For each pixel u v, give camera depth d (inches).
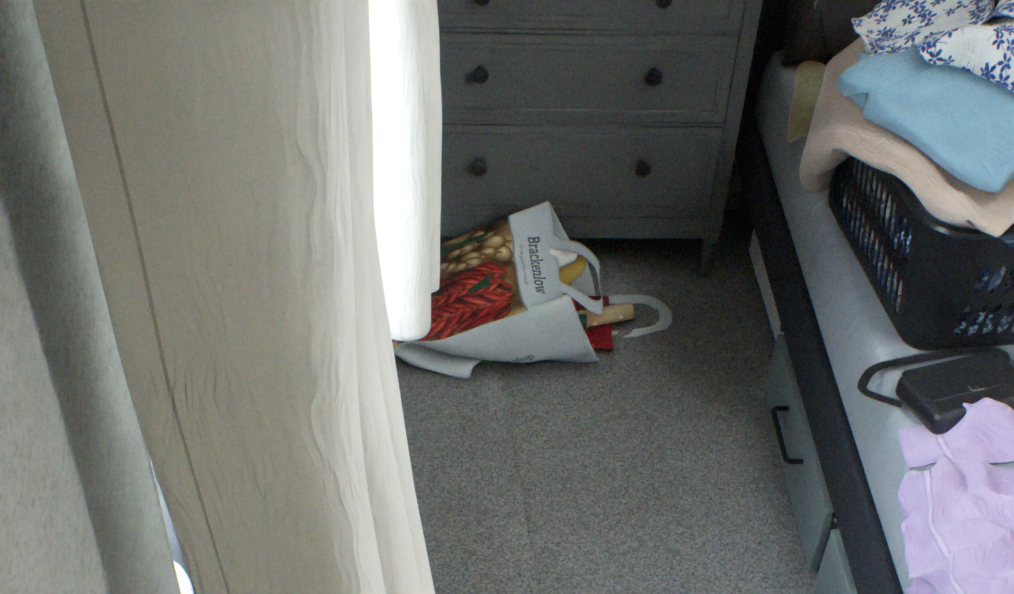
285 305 22.20
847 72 84.69
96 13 19.57
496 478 106.45
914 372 84.42
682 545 102.03
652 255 128.60
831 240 98.66
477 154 115.81
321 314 22.30
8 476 23.03
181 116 20.27
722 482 107.03
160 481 26.57
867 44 86.58
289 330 22.55
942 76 82.99
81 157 21.60
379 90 57.84
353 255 25.01
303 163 20.32
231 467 25.76
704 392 114.73
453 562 99.97
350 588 26.86
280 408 23.97
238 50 19.23
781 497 106.05
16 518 23.43
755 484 106.99
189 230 21.89
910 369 84.62
